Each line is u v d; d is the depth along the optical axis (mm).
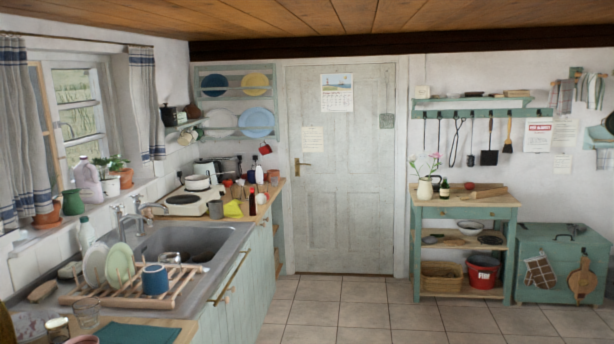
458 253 3228
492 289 2981
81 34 1933
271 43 3035
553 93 2623
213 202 2397
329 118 3142
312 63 3019
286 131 3160
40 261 1665
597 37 2771
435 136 3039
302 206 3325
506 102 2925
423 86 2856
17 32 1504
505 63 2866
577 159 2958
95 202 2062
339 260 3397
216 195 2663
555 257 2762
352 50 2976
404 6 1652
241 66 3073
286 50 3031
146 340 1297
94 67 2330
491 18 2200
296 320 2807
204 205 2463
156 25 2031
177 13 1649
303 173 3259
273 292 2934
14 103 1487
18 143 1512
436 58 2910
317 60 2998
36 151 1574
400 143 3067
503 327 2664
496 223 3080
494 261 3040
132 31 2281
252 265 2389
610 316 2743
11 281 1536
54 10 1476
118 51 2227
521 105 2918
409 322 2747
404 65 2935
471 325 2695
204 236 2265
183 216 2425
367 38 2948
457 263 3248
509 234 2776
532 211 3082
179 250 2297
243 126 3132
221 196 2737
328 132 3165
